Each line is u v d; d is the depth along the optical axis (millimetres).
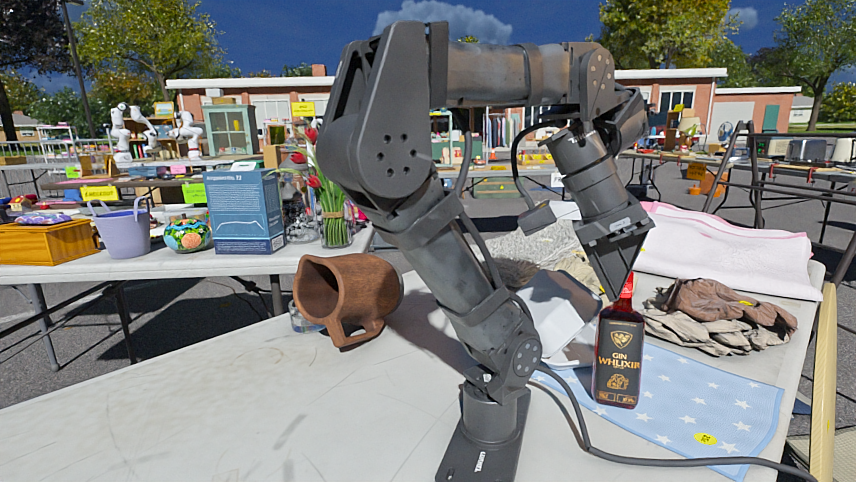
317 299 712
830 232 4114
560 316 585
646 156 5040
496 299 395
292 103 3784
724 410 511
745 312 659
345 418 517
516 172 504
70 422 522
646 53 32690
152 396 571
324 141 326
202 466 447
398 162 295
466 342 445
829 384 935
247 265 1195
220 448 472
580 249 1101
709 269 914
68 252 1222
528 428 491
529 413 517
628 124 471
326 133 327
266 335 736
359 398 555
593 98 414
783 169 3155
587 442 444
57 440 492
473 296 387
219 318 2531
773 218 4775
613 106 435
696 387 558
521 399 528
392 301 731
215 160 5113
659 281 942
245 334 742
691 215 1178
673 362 618
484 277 394
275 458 456
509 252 1023
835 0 31859
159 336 2322
